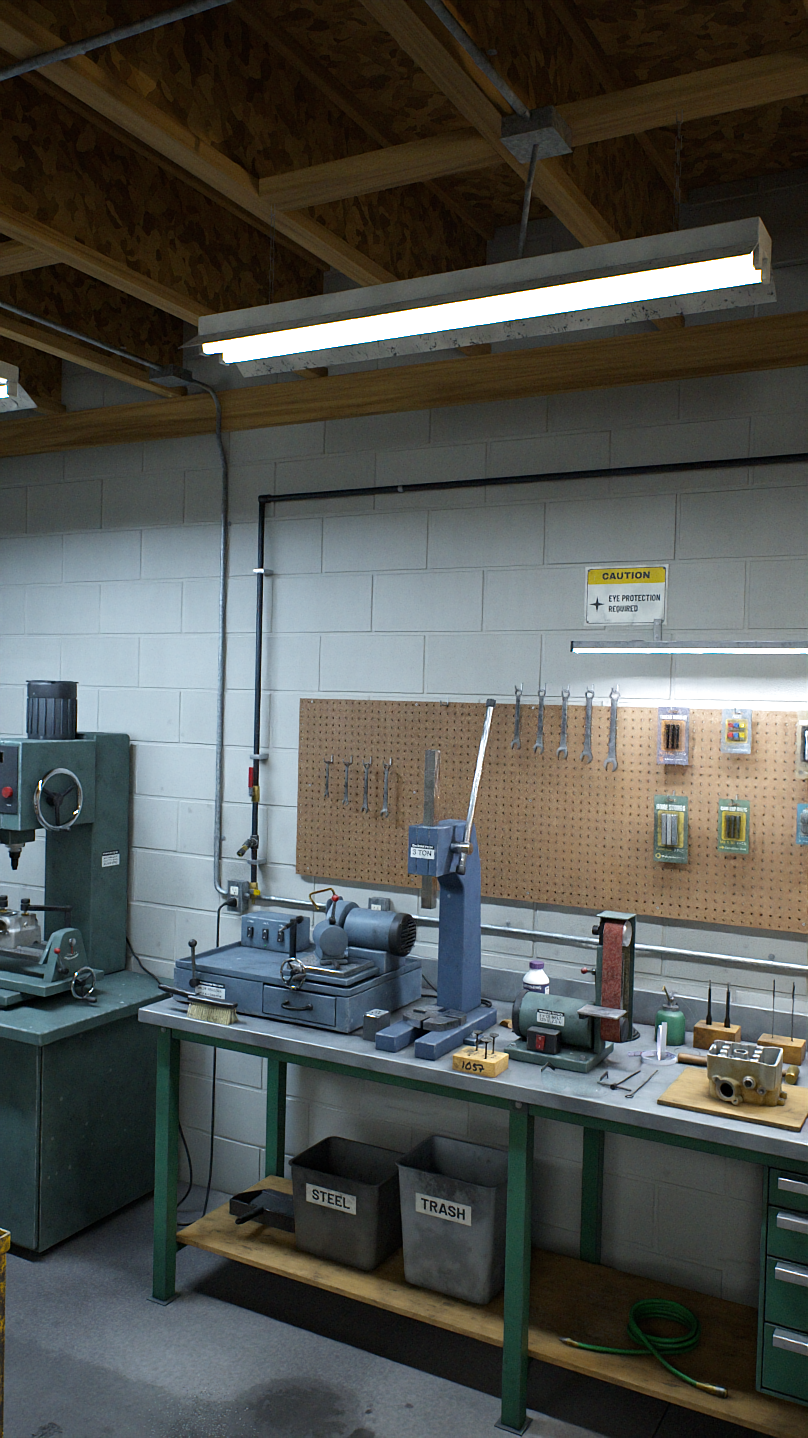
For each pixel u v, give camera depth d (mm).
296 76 2585
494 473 3520
